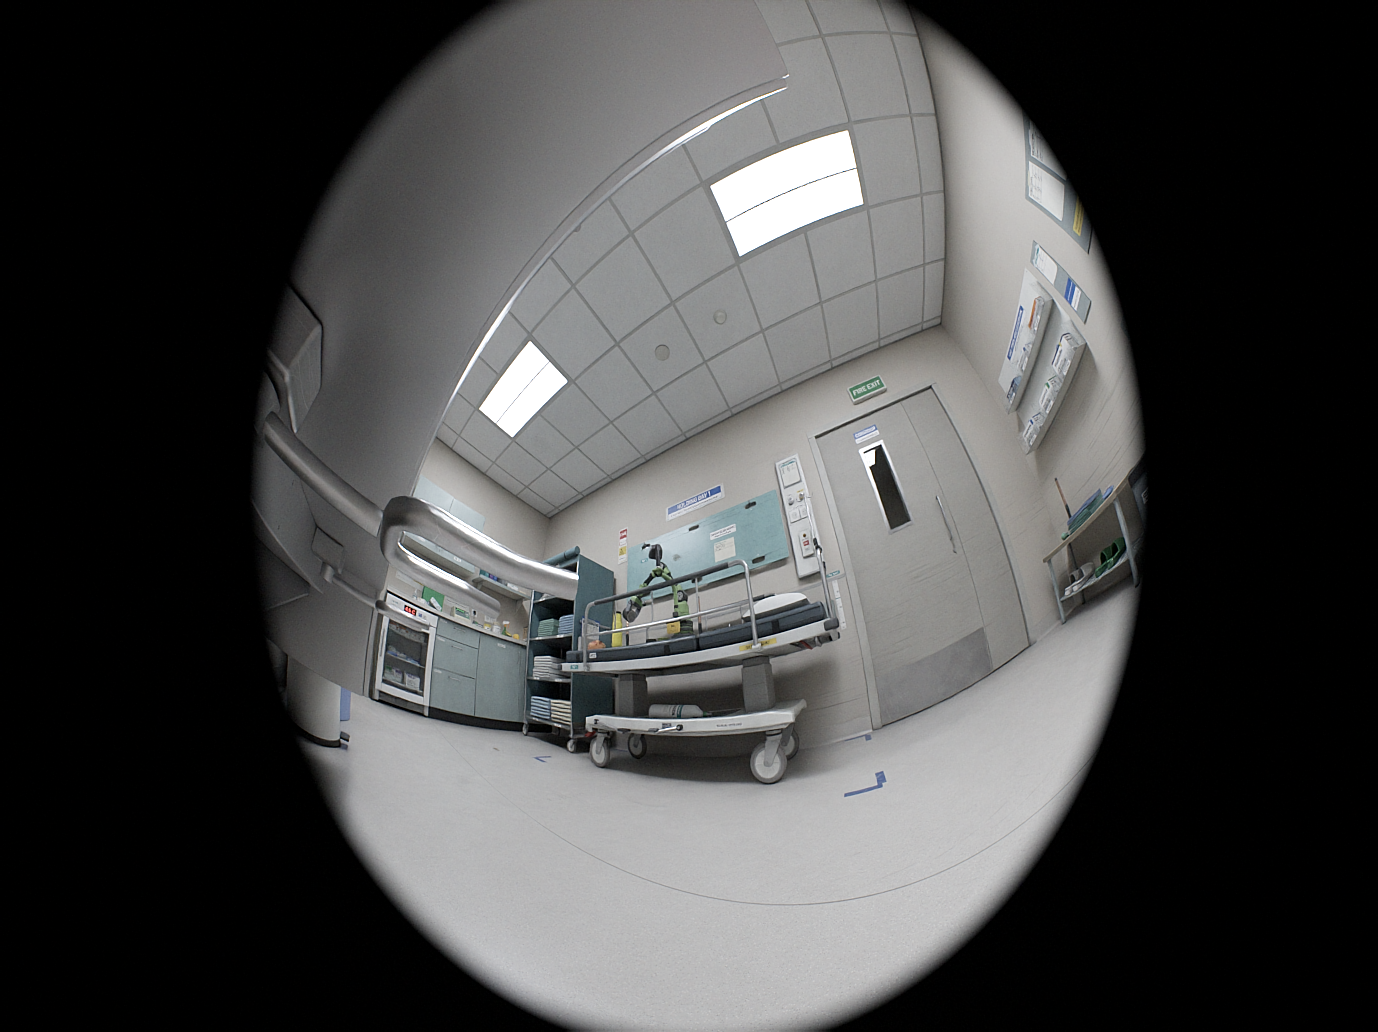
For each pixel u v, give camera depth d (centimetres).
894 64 51.7
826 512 219.1
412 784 43.1
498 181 6.3
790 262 187.5
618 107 5.6
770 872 42.7
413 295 8.0
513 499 371.9
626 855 54.4
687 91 5.4
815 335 238.1
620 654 171.2
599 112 5.6
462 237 7.3
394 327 8.5
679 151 125.1
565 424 292.6
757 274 195.8
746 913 29.6
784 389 285.3
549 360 230.9
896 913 15.1
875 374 238.0
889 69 56.8
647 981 12.7
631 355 242.8
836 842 46.9
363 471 15.3
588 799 95.7
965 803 30.6
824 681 172.0
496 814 57.0
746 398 292.9
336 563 23.9
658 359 247.7
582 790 106.0
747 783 115.9
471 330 10.8
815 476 235.5
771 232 170.0
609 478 371.1
